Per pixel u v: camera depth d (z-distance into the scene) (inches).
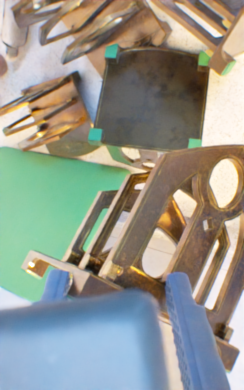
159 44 17.83
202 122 16.89
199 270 9.56
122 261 8.57
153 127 17.13
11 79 25.55
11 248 22.64
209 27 16.79
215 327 9.77
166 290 8.72
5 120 28.24
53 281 8.17
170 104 17.26
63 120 23.89
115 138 17.21
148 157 19.02
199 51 17.66
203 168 9.67
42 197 24.64
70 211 23.10
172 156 9.22
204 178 9.68
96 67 20.44
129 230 8.65
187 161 9.44
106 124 17.40
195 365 5.99
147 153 18.42
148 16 17.31
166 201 9.12
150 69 17.72
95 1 18.31
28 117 24.28
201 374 5.76
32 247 22.20
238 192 10.31
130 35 18.34
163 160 9.12
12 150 29.02
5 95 26.76
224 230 11.47
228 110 18.48
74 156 25.10
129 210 11.39
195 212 9.64
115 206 9.84
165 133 17.01
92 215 10.84
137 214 8.76
